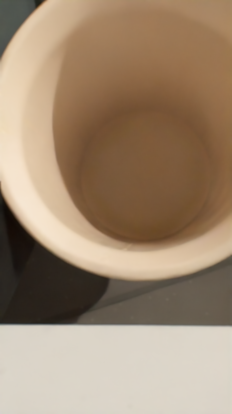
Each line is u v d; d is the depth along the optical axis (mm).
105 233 134
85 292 219
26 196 87
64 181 133
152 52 112
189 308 211
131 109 162
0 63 86
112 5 90
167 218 167
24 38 86
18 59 87
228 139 123
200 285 220
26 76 91
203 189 164
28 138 98
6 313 211
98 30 97
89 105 137
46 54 93
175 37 101
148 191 169
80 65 109
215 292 217
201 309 210
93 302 214
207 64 106
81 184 166
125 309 211
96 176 172
